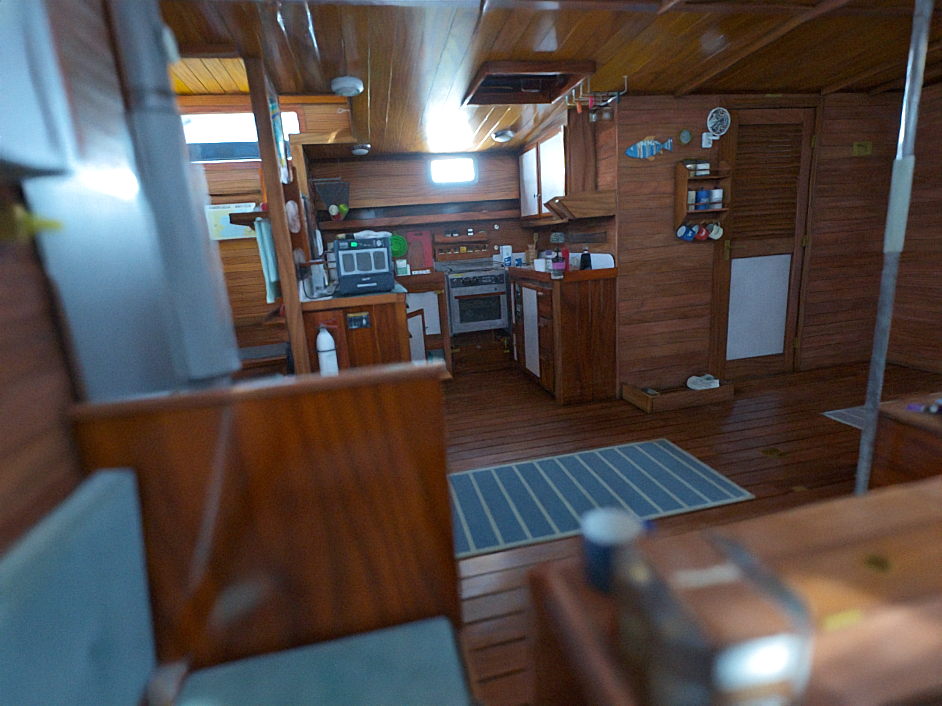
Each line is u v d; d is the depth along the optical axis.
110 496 0.758
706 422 2.997
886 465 1.852
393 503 0.969
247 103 3.956
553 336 3.367
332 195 3.953
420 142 3.818
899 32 2.505
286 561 0.947
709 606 0.477
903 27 2.448
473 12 1.965
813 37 2.481
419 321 3.424
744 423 2.942
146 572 0.893
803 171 3.460
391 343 2.711
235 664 0.958
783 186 3.456
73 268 0.860
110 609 0.745
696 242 3.397
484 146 4.113
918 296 3.614
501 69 2.460
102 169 1.026
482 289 4.191
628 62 2.604
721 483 2.286
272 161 2.294
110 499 0.754
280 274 2.411
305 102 4.044
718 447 2.657
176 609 0.921
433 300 4.104
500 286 4.219
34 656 0.572
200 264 1.003
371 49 2.205
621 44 2.377
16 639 0.543
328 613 0.992
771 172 3.412
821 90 3.331
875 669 0.521
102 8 1.107
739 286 3.564
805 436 2.711
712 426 2.937
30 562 0.584
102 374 0.911
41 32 0.652
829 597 0.624
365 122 3.218
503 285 4.224
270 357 2.963
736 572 0.520
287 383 0.870
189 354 1.022
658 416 3.146
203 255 1.006
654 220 3.293
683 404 3.239
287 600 0.966
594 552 0.644
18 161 0.584
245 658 0.974
